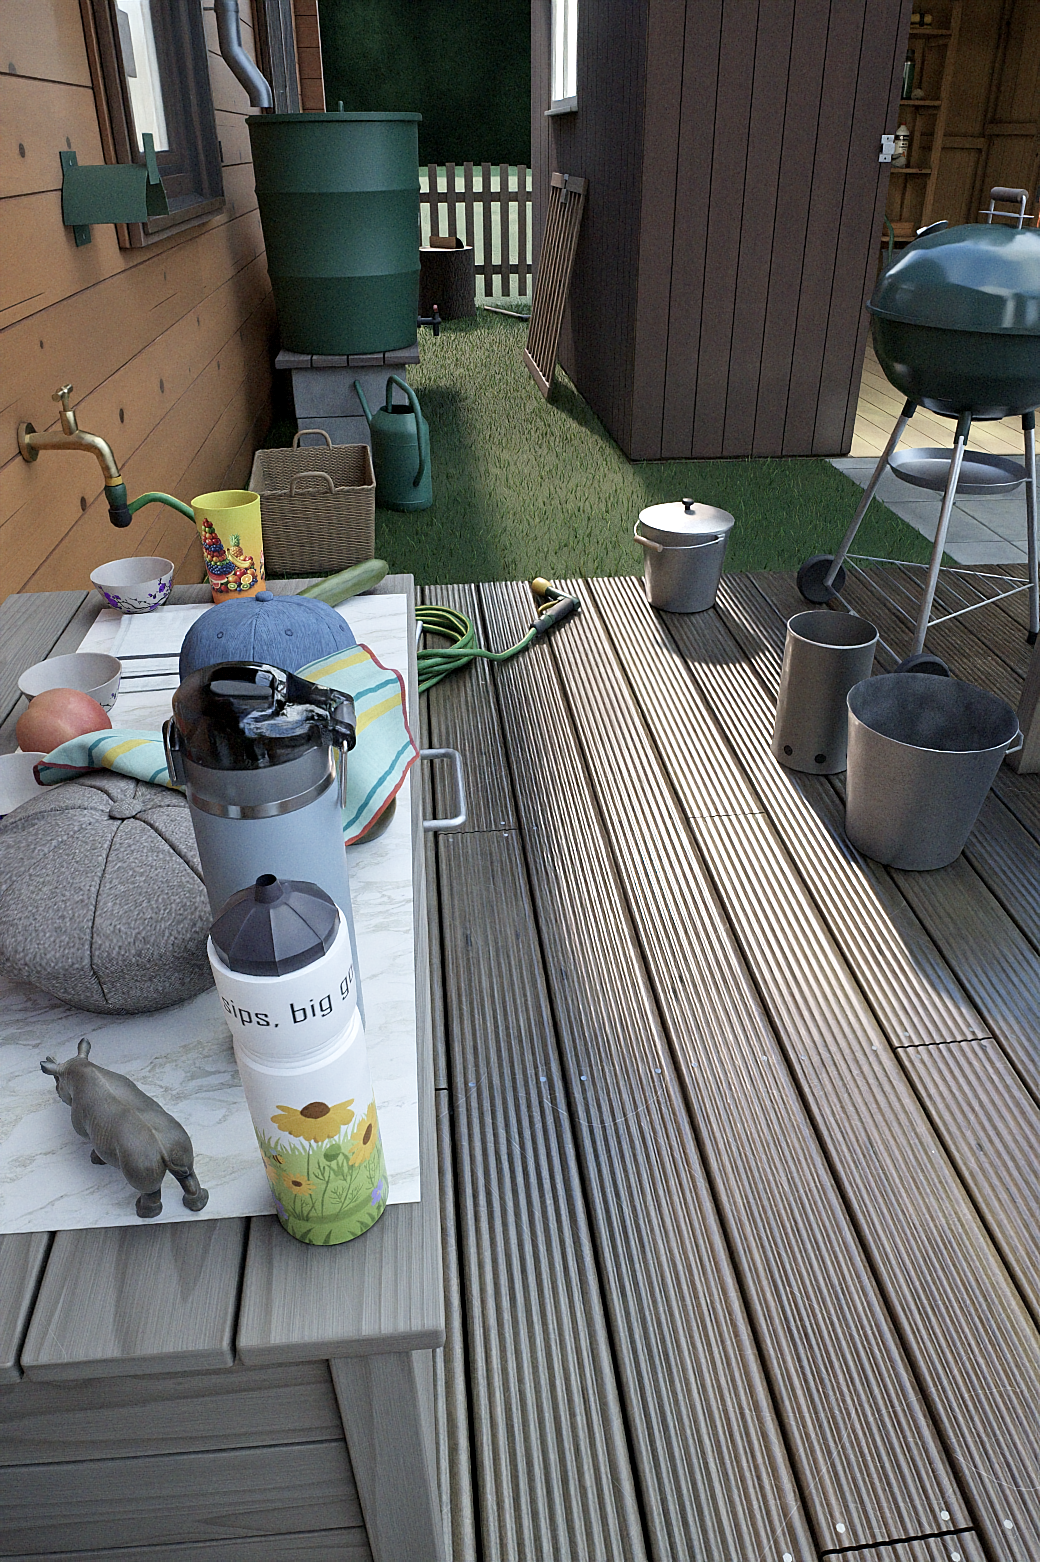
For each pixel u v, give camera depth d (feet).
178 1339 1.626
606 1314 3.611
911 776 5.285
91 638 3.917
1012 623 8.529
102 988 2.085
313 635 3.062
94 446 5.213
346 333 11.668
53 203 5.757
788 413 12.500
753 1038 4.629
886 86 10.721
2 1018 2.226
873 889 5.533
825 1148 4.129
